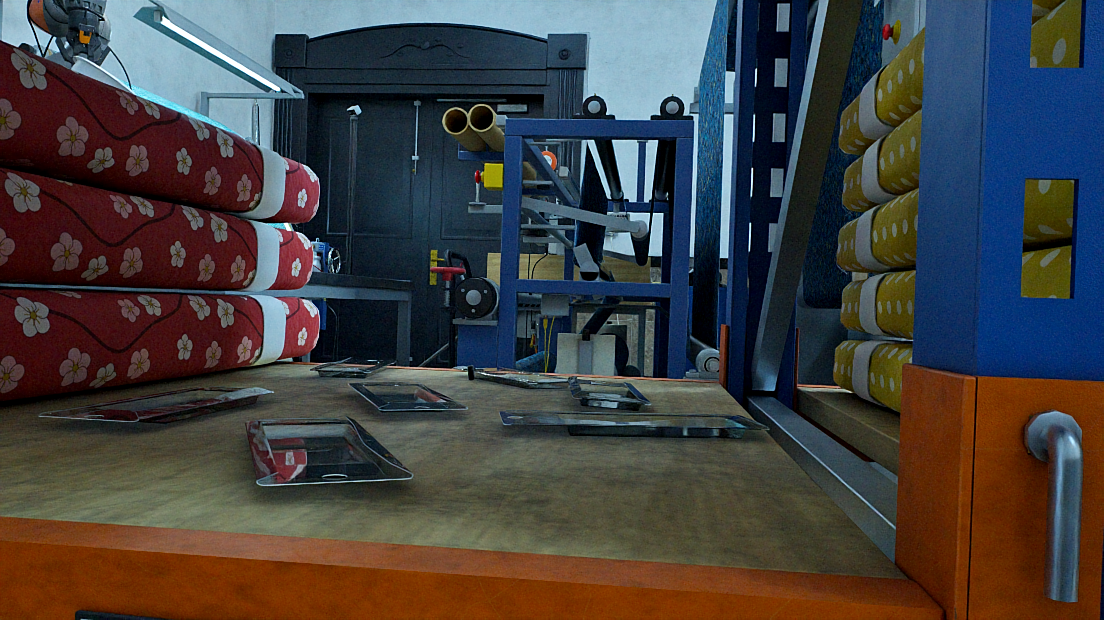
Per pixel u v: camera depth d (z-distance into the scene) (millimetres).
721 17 2811
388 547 213
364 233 6436
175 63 5044
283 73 6277
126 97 516
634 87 6030
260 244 696
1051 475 169
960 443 179
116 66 4493
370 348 6430
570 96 6034
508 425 436
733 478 319
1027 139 180
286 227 5096
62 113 455
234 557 201
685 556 216
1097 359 178
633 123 2382
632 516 255
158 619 201
